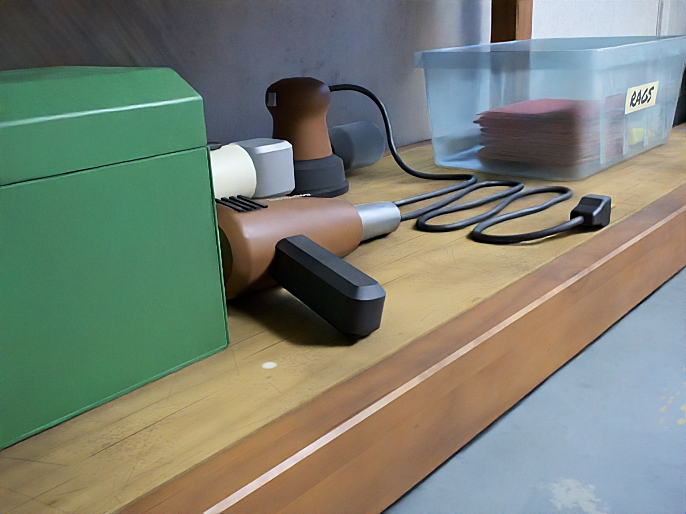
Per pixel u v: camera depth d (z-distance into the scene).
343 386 0.449
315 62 1.186
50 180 0.389
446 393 0.483
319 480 0.396
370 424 0.423
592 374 0.857
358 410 0.421
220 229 0.550
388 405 0.434
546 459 0.699
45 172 0.386
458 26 1.470
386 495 0.450
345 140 0.982
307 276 0.533
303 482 0.386
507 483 0.666
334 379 0.458
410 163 1.118
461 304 0.566
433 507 0.639
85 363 0.425
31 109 0.382
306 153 0.916
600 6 1.951
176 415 0.424
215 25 1.025
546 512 0.625
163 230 0.449
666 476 0.665
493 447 0.723
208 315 0.489
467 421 0.513
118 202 0.422
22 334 0.393
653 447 0.710
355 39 1.248
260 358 0.491
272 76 1.122
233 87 1.069
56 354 0.410
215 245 0.483
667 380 0.835
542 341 0.584
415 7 1.355
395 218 0.737
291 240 0.568
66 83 0.411
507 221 0.784
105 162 0.411
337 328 0.510
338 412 0.420
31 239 0.387
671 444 0.713
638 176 0.960
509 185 0.939
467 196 0.899
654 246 0.751
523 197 0.881
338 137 0.984
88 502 0.350
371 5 1.263
